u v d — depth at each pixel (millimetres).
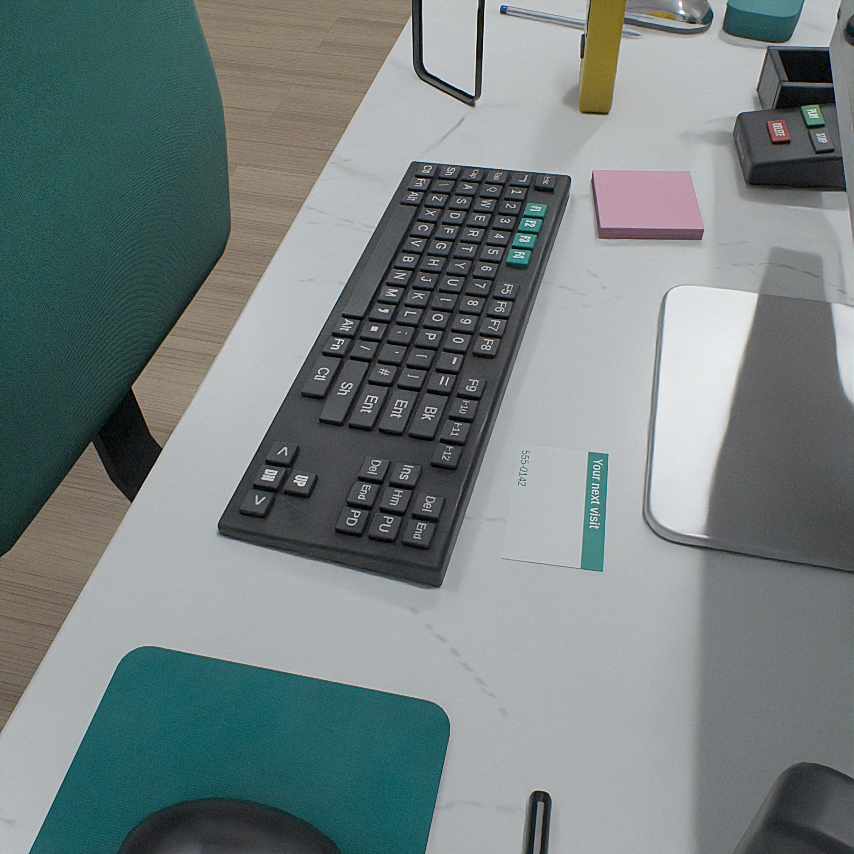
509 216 721
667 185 762
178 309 885
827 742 467
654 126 839
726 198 767
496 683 490
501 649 503
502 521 558
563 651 502
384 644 505
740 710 479
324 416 593
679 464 573
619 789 453
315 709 477
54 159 660
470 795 452
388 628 512
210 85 833
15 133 624
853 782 293
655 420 597
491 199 738
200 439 602
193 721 474
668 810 446
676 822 443
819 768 298
